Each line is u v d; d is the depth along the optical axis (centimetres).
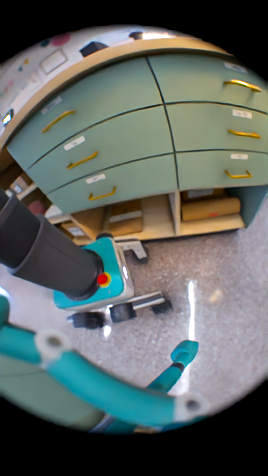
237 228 58.1
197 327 41.8
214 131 19.5
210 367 23.3
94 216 84.2
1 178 56.6
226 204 53.5
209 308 45.1
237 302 39.0
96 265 36.7
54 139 26.4
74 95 15.9
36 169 35.2
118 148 29.6
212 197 69.4
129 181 39.2
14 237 15.3
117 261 38.1
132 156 31.4
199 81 9.3
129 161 33.9
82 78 12.0
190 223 66.8
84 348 51.1
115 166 35.0
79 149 30.0
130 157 31.8
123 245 54.3
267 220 50.5
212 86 9.0
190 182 35.7
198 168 30.7
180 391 18.8
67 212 56.0
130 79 12.8
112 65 9.4
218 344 30.5
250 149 18.5
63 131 24.6
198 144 24.4
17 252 16.1
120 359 42.7
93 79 12.6
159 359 37.5
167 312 53.0
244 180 28.2
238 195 52.9
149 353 41.4
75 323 33.6
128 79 12.8
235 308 37.7
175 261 68.2
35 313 76.1
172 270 65.8
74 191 44.6
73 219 63.5
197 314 46.0
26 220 18.1
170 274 64.9
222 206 54.5
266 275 36.0
